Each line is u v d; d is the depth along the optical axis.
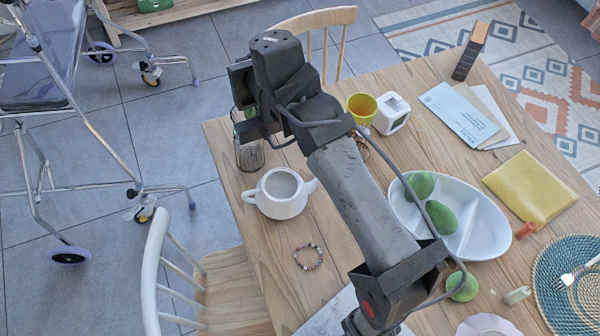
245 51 2.366
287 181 1.081
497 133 1.182
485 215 1.039
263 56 0.523
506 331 0.900
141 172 1.950
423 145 1.165
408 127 1.195
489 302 0.950
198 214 1.851
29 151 1.990
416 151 1.154
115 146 2.018
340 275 0.972
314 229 1.028
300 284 0.958
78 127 2.068
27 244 1.758
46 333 1.584
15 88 1.352
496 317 0.925
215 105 2.163
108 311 1.631
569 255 1.007
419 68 1.314
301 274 0.970
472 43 1.168
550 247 1.016
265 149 1.143
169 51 2.349
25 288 1.666
